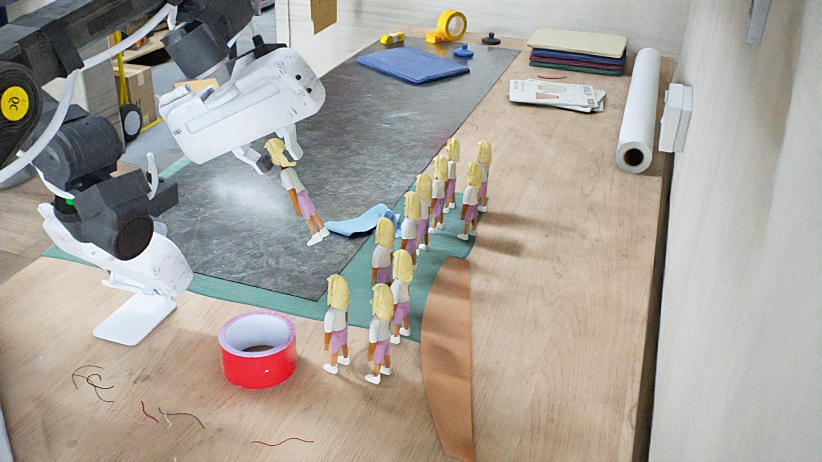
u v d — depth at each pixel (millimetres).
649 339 1242
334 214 1292
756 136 530
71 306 1030
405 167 1476
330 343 980
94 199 790
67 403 861
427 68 2015
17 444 802
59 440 810
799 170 371
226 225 1244
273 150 885
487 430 850
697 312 671
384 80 1960
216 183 1383
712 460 450
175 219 1256
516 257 1191
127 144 3806
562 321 1042
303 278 1110
